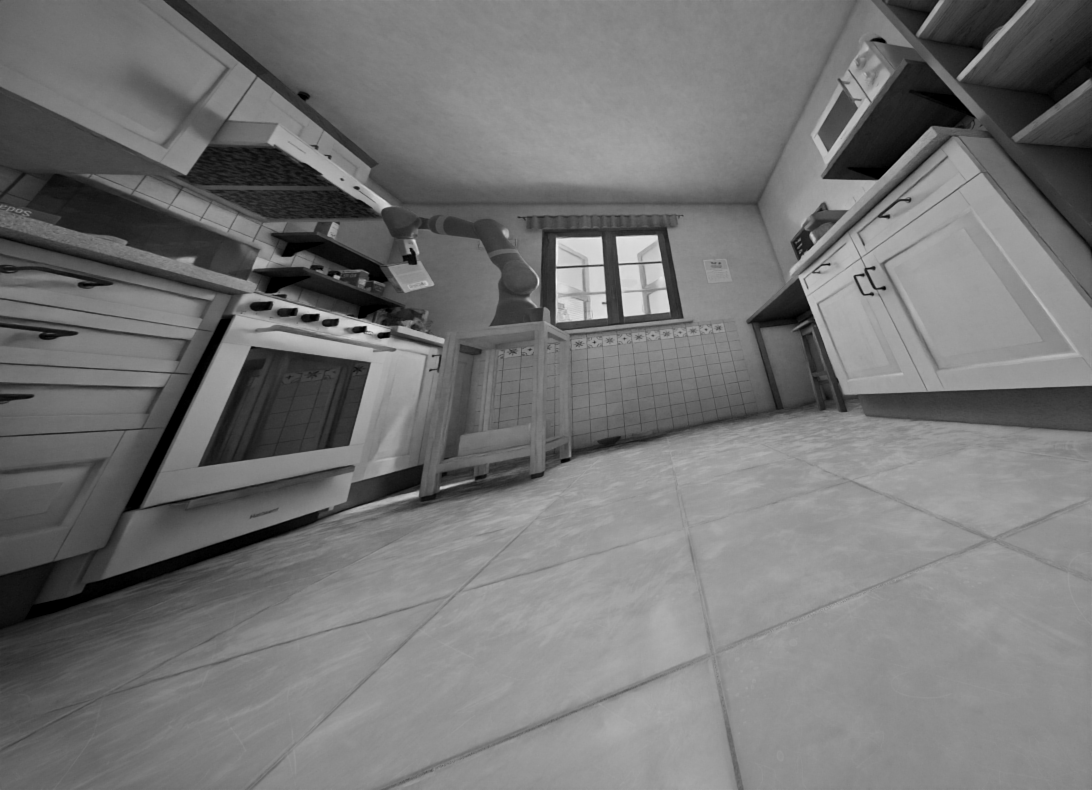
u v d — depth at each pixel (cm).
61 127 88.3
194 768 24.0
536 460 127.2
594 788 18.4
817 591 31.8
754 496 62.0
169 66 107.8
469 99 187.8
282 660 35.5
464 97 186.2
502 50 166.2
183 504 78.9
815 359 266.6
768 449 103.4
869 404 134.1
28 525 60.7
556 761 20.1
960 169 78.1
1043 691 19.4
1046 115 71.4
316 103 176.0
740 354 258.5
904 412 115.4
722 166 280.3
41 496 62.0
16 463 60.0
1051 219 69.9
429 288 232.8
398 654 33.1
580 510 72.3
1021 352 70.9
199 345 86.3
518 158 235.1
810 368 195.2
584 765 19.6
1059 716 18.0
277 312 103.8
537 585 42.3
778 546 41.7
